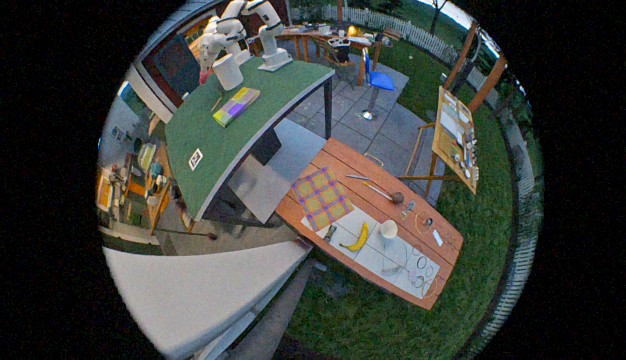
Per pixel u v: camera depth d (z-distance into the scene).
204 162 0.467
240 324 0.231
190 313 0.065
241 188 1.149
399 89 1.781
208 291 0.122
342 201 0.722
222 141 0.488
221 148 0.478
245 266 0.262
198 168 0.462
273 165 1.192
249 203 1.107
